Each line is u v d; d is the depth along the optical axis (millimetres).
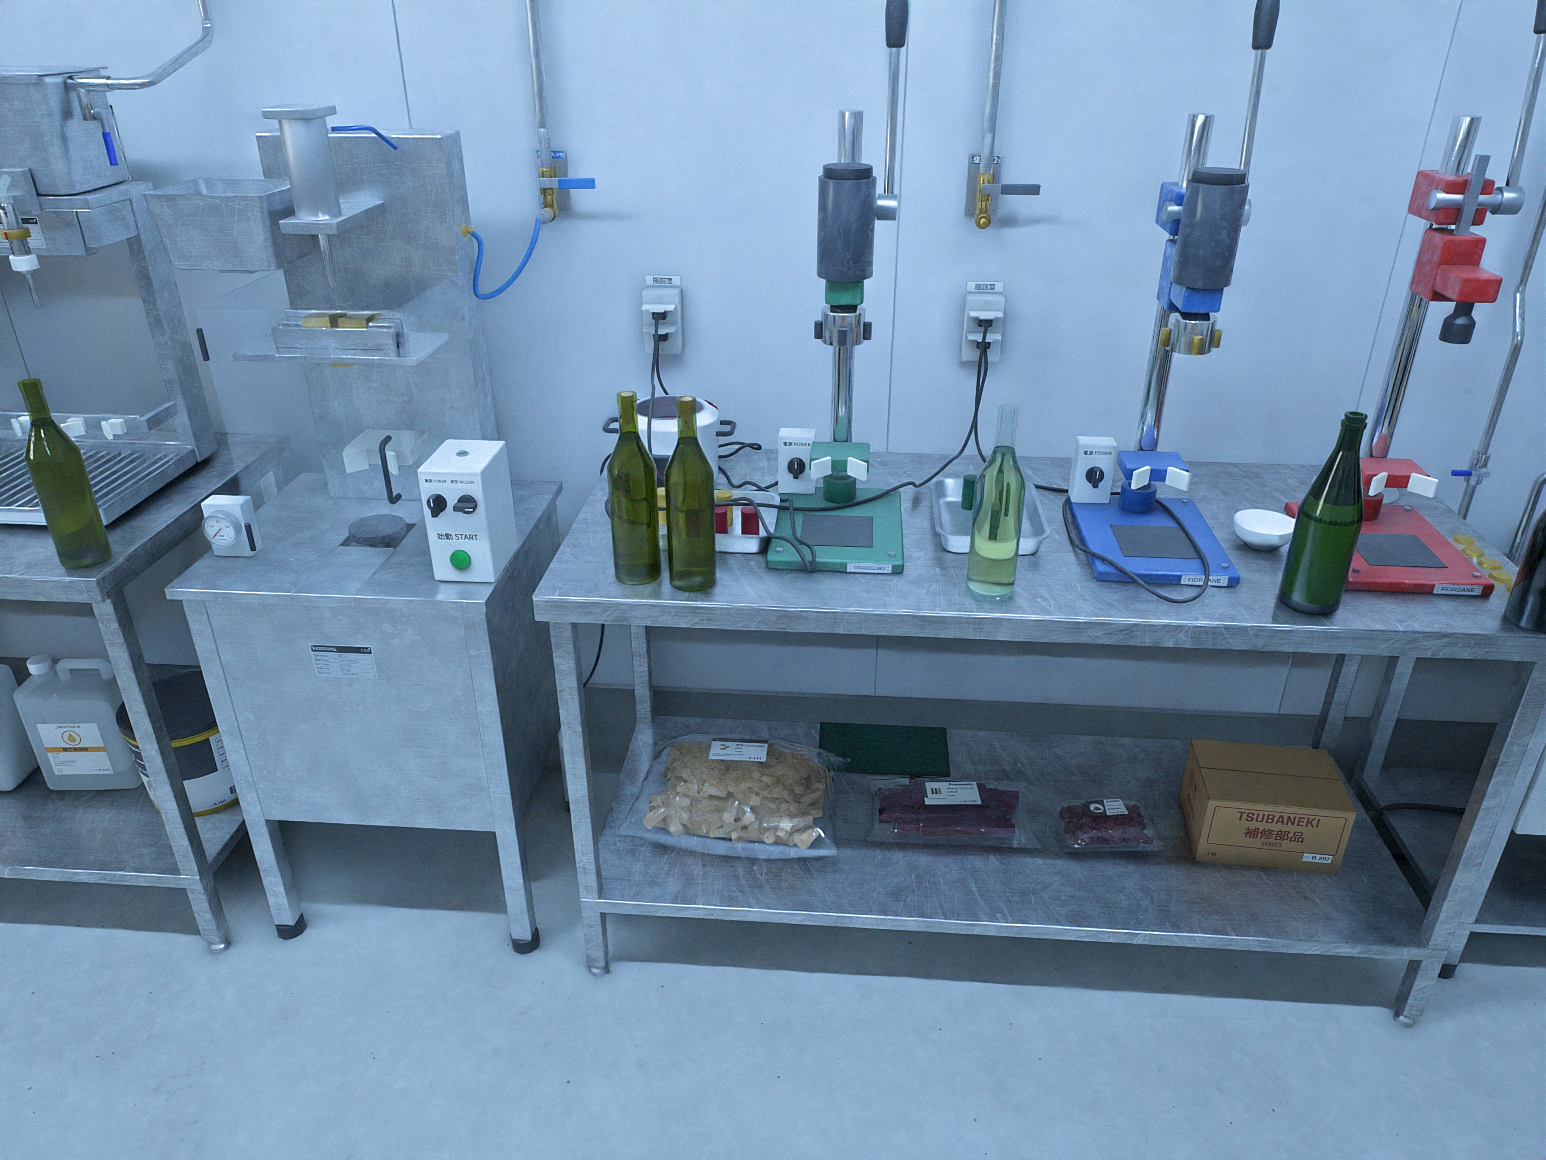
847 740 2515
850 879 2126
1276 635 1670
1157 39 1941
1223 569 1774
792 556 1812
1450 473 2267
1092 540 1867
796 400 2301
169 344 2088
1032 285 2155
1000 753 2480
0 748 2306
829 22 1968
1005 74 1985
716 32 1989
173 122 2135
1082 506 1991
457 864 2455
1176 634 1682
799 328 2229
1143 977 2177
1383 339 2151
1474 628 1655
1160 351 1839
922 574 1805
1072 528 1962
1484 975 2183
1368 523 1930
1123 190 2061
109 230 1914
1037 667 2558
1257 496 2089
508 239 2191
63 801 2327
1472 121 1643
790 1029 2066
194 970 2188
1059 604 1717
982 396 2266
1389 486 1837
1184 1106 1924
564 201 2144
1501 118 1957
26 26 2074
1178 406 2245
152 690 1964
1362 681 2509
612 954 2226
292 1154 1841
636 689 2532
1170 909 2058
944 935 2273
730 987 2153
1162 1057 2013
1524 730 1752
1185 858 2179
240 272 1862
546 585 1769
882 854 2188
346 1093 1944
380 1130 1880
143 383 2396
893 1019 2086
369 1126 1887
